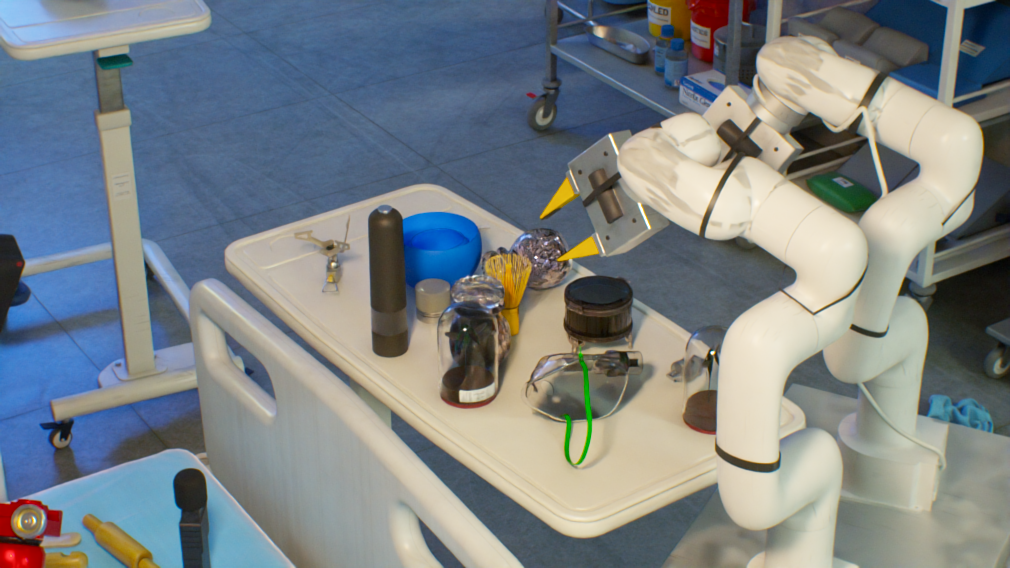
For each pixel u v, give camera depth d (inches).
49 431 161.51
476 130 215.44
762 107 96.58
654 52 208.63
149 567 102.95
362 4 251.28
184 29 145.40
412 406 98.58
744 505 83.84
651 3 210.86
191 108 221.53
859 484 100.92
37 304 180.86
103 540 105.22
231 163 208.22
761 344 80.27
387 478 95.01
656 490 91.84
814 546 88.07
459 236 110.26
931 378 167.93
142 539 106.93
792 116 96.41
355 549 101.23
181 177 205.20
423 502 92.10
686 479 92.77
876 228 90.45
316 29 243.44
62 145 212.71
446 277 107.44
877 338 93.27
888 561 96.63
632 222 88.76
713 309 179.04
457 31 242.45
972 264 173.13
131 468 113.23
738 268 186.12
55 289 183.43
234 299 109.37
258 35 241.75
